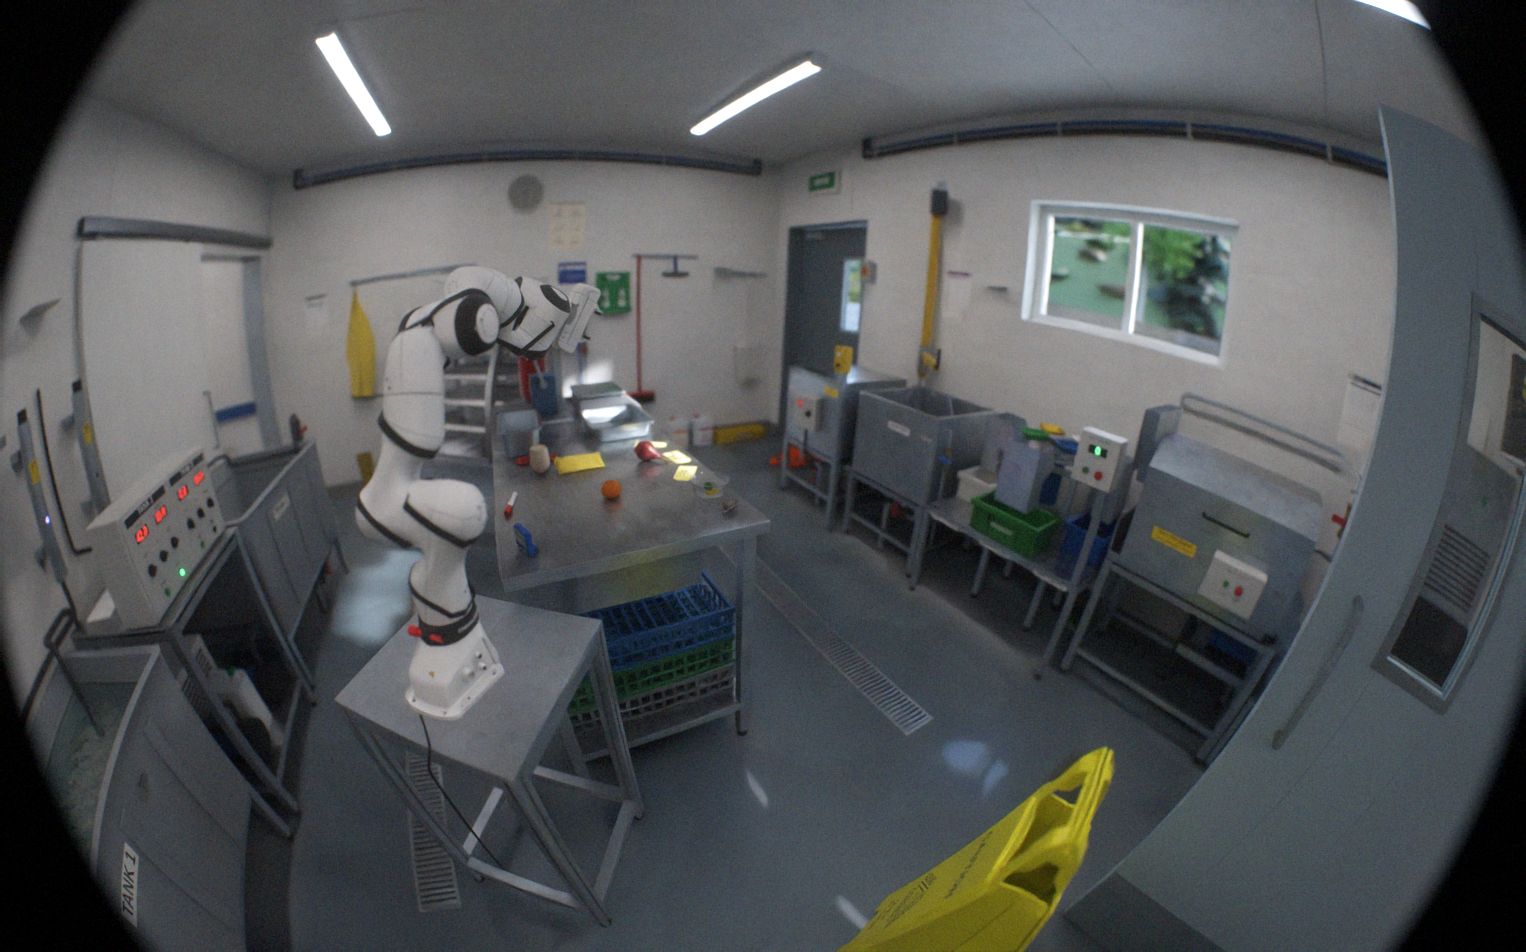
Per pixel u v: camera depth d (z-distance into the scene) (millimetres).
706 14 1429
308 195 2134
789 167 4038
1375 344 794
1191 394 1643
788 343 4657
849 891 1054
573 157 3180
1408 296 215
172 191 747
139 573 445
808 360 4587
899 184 3013
